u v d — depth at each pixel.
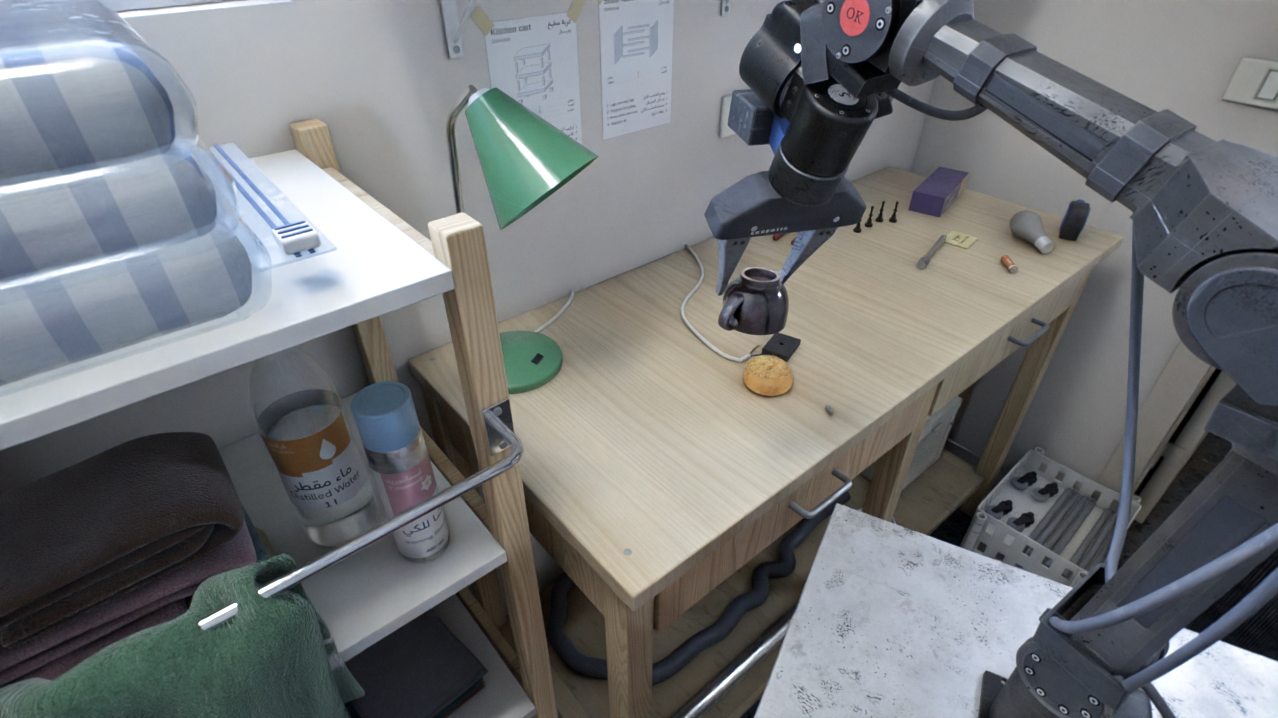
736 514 0.761
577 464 0.828
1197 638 0.355
